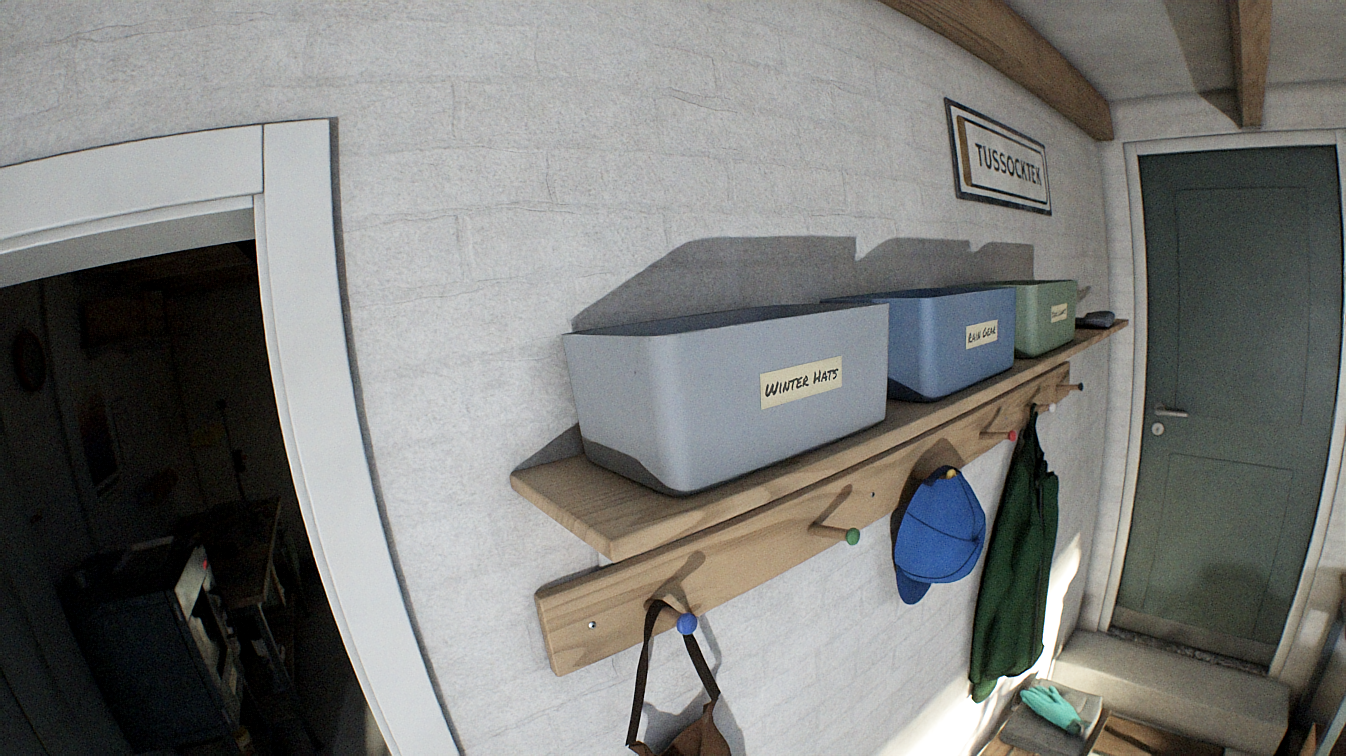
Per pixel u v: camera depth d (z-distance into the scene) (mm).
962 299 618
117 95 266
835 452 478
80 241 274
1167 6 831
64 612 981
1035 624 1166
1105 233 1727
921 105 877
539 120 493
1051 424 1386
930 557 787
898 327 614
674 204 592
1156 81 1304
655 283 587
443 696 476
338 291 396
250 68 332
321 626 3126
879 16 798
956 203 959
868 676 921
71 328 1567
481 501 494
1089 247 1570
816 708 836
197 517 2733
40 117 225
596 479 469
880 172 808
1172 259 1581
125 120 274
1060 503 1535
